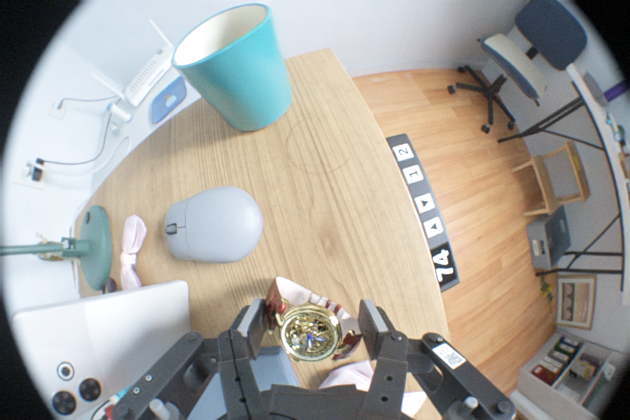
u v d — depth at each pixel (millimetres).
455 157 899
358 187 158
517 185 867
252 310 99
